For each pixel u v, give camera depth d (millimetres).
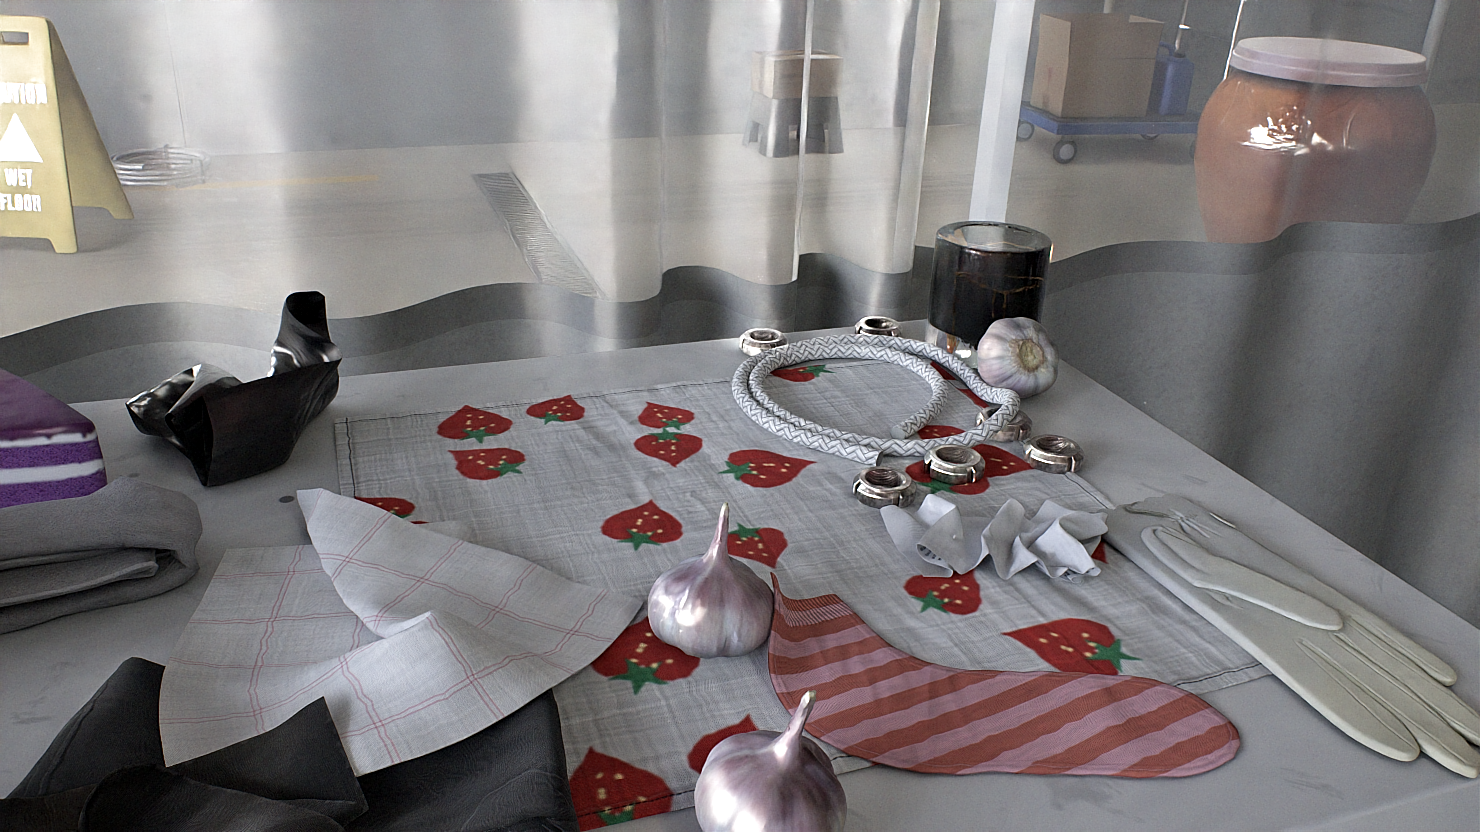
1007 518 650
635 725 506
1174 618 592
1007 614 589
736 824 418
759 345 882
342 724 474
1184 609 600
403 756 461
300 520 652
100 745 464
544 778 447
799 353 872
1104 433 787
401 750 462
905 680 535
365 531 608
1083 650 565
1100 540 649
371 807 447
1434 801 491
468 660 494
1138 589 615
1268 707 533
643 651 553
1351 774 495
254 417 672
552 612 576
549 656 533
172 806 436
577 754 489
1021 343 808
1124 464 747
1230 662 561
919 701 522
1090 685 535
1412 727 515
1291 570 626
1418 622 599
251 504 666
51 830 429
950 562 620
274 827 417
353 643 550
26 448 635
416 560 596
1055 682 537
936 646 564
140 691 495
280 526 646
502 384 826
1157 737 509
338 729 471
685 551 633
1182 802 477
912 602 597
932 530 638
